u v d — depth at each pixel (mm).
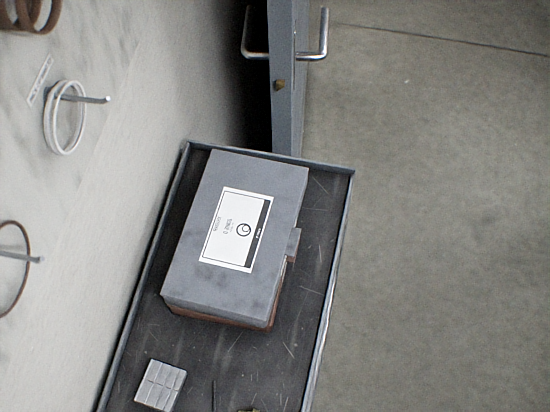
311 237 1116
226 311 991
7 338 692
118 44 822
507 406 1866
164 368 1027
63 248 811
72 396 936
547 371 1896
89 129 791
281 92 1200
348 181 1156
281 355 1034
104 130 862
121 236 1007
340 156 2279
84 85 752
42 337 801
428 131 2290
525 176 2178
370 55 2459
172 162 1192
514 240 2083
